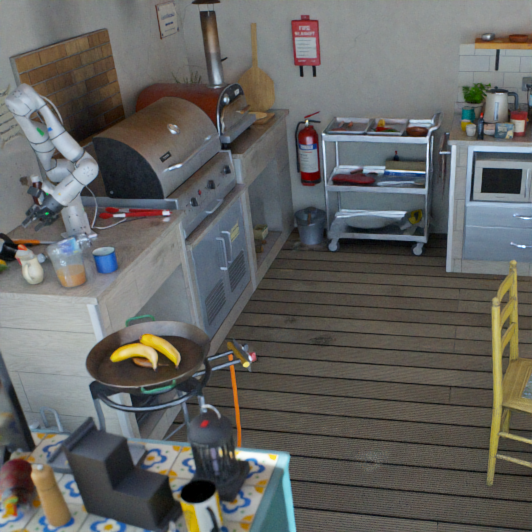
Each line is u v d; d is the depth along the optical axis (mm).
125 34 3916
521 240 4412
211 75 4034
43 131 2561
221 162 3799
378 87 4684
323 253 4923
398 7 4394
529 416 3308
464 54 4481
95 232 3017
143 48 4137
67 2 3343
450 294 4368
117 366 2320
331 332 4002
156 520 1625
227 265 3807
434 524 2736
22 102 2394
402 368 3673
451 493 2881
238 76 4781
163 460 1864
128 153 3142
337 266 4738
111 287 2600
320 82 4722
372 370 3662
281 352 3828
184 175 3453
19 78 3000
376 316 4147
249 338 3957
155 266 3023
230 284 3997
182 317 3469
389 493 2889
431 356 3767
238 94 4232
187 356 2366
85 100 3512
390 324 4066
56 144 2516
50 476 1594
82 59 3460
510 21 4342
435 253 4893
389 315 4155
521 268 4542
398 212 5122
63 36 3334
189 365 2319
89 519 1684
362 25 4484
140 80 4131
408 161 4933
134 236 2970
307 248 4996
